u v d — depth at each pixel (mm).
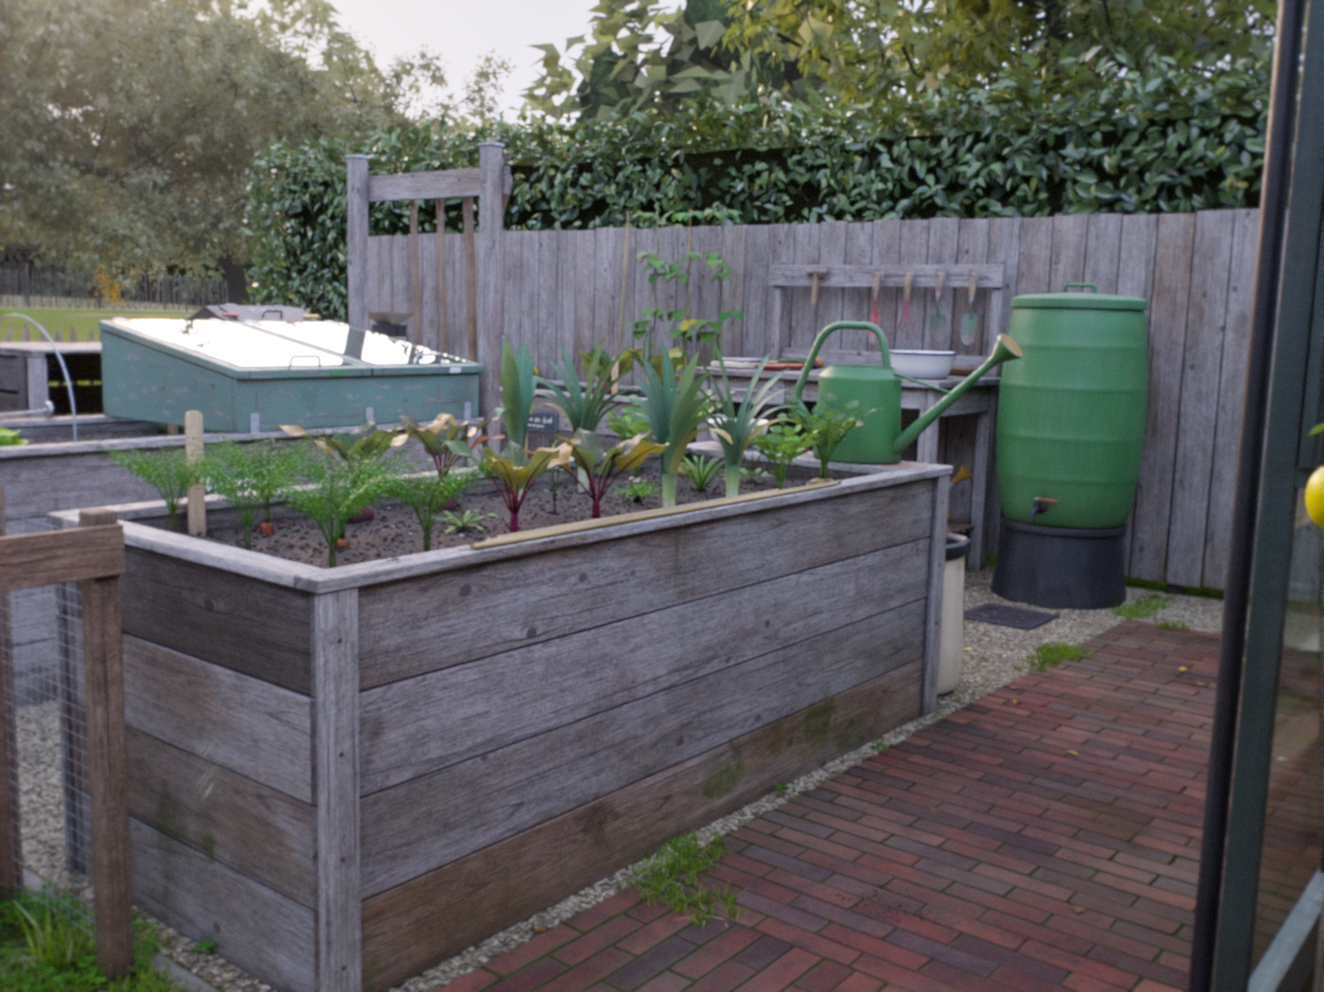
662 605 2521
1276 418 1643
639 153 8797
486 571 2118
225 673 2038
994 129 7710
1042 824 2803
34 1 23360
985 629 4586
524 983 2085
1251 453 1704
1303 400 1624
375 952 2016
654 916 2328
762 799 2900
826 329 3583
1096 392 4781
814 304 6006
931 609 3487
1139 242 5214
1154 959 2223
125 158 30859
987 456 5573
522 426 3032
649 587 2481
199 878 2154
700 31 32151
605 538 2328
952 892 2458
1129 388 4814
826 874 2523
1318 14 1568
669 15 39406
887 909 2378
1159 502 5265
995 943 2264
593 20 37014
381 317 7411
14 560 1833
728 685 2748
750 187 8495
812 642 3018
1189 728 3504
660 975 2122
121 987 2036
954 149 7559
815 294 6001
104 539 1938
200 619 2074
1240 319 4997
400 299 8177
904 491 3309
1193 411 5144
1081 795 2982
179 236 28725
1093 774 3124
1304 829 2813
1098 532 4907
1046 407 4847
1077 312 4783
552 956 2178
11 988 1991
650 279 6533
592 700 2381
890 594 3313
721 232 6531
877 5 11437
